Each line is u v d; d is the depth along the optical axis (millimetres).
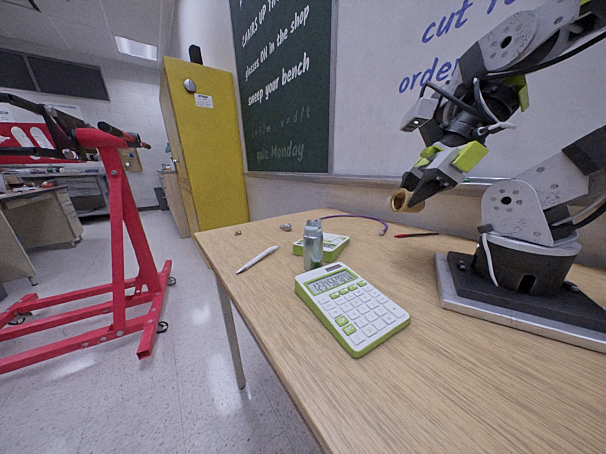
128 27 2774
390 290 317
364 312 248
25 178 3284
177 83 1328
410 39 535
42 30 2796
